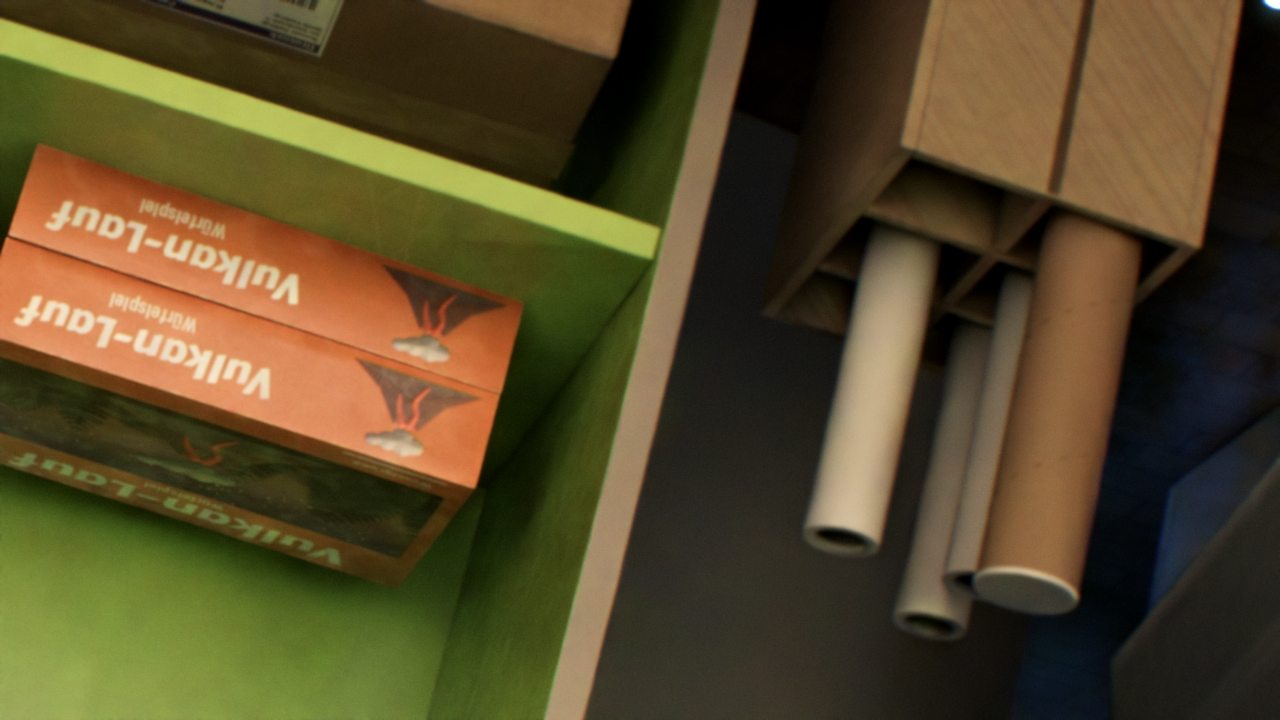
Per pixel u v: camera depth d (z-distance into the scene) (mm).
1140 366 2647
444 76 1850
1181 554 2757
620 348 1712
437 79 1856
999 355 1831
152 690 1988
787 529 2388
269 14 1839
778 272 1949
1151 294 2529
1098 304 1740
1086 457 1716
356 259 1774
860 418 1801
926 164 1822
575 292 1751
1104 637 3205
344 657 2008
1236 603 78
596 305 1759
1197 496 2760
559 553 1706
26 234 1751
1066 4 1770
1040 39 1762
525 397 1900
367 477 1774
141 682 1988
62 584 2000
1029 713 3460
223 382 1745
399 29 1815
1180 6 1779
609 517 1636
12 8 1919
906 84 1759
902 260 1830
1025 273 1843
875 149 1788
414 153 1691
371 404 1752
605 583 1626
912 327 1821
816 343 2429
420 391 1758
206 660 1997
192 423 1773
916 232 1817
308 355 1755
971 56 1753
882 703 2419
